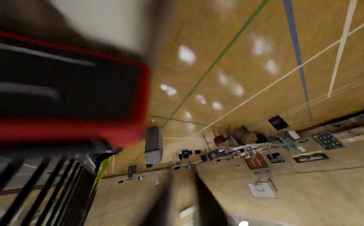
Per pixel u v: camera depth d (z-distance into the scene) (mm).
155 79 1229
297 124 5209
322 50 1338
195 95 1635
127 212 8142
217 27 890
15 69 91
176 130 2763
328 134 6191
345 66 1736
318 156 6343
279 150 7968
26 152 67
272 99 2272
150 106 1657
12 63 94
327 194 5813
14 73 88
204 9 773
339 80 2113
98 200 7683
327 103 3244
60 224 684
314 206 6095
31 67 98
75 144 78
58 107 82
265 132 5410
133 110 103
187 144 4379
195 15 793
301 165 6858
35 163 899
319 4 888
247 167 9665
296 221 6548
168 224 85
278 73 1562
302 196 6552
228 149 3058
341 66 1714
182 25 831
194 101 1771
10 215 296
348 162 5480
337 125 5775
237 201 9791
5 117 66
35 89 82
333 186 5707
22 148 67
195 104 1857
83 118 83
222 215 64
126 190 8927
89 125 78
